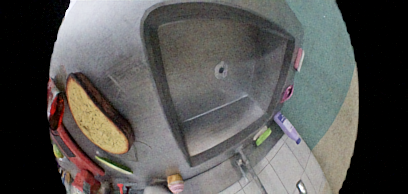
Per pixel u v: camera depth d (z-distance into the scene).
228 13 0.149
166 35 0.228
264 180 0.294
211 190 0.299
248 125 0.393
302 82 0.345
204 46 0.295
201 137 0.372
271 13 0.100
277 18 0.110
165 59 0.265
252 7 0.088
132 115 0.103
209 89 0.401
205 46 0.296
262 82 0.414
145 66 0.084
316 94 0.245
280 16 0.108
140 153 0.146
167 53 0.259
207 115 0.456
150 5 0.054
